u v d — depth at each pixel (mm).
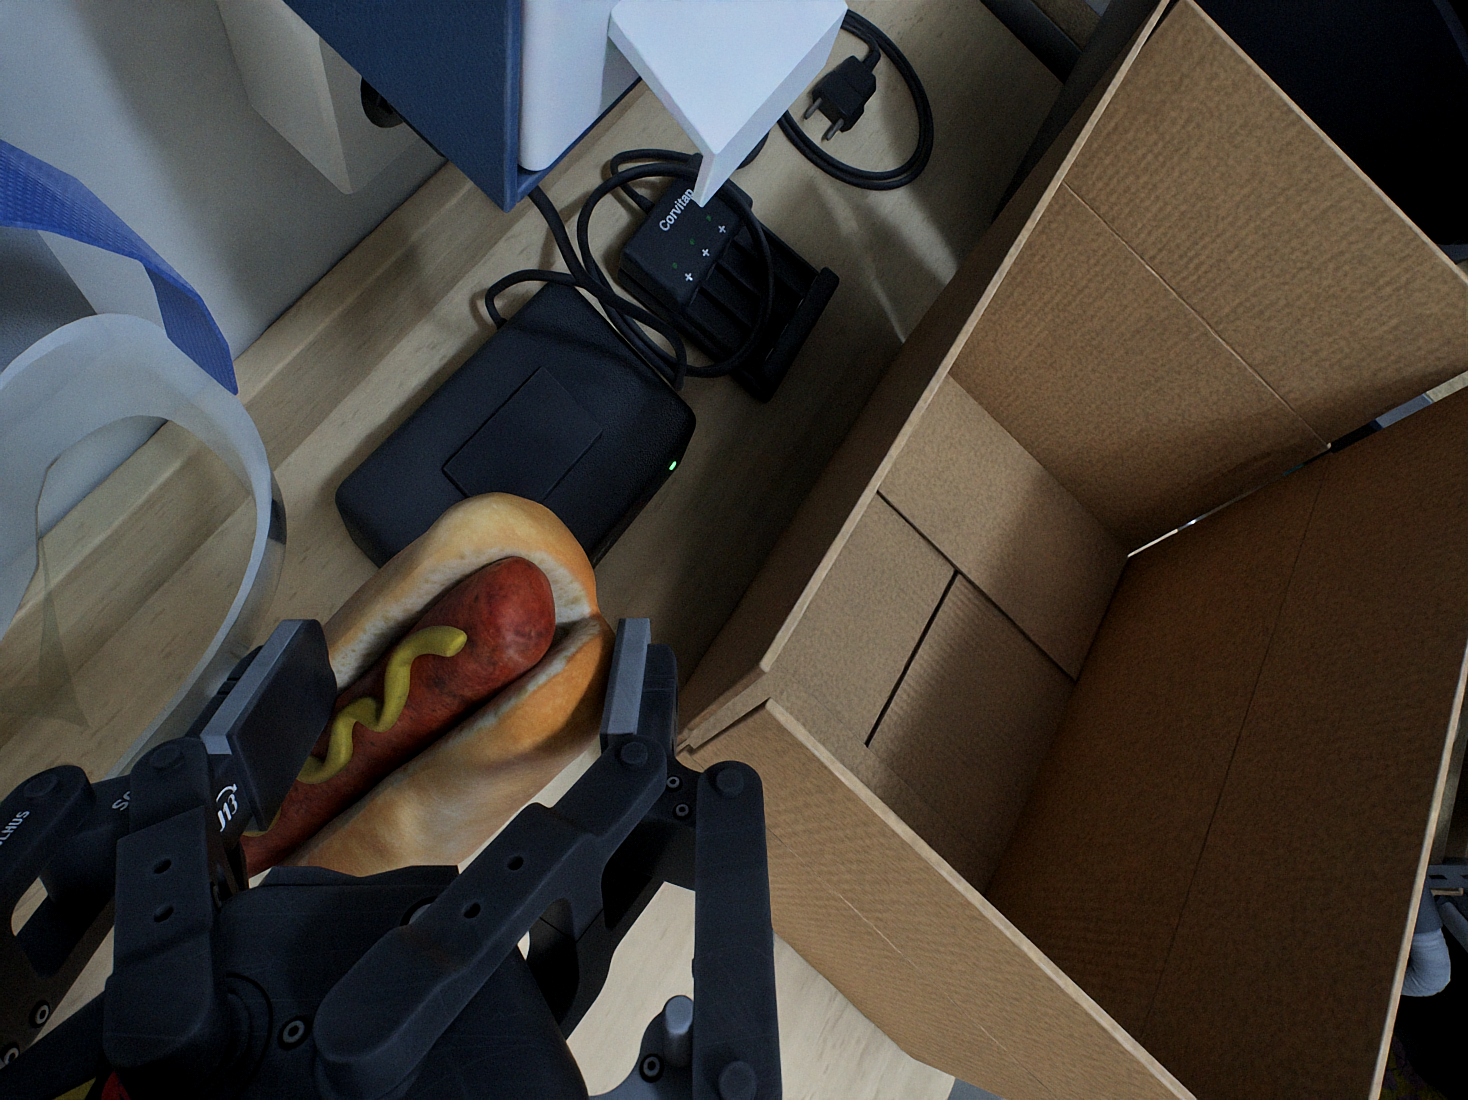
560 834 131
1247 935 277
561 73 127
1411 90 471
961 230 569
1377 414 375
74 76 226
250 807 165
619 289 479
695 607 443
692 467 464
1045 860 410
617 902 152
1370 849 255
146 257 156
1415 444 348
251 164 298
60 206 144
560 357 401
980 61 619
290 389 369
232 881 143
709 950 121
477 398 383
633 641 181
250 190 305
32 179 143
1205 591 425
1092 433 483
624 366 409
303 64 242
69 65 223
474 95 126
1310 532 376
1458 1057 1375
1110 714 436
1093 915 353
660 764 151
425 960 111
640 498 405
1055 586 503
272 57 251
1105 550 521
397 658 173
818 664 449
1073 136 294
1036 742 476
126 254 152
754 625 268
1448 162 450
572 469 388
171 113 258
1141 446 467
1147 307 409
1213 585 421
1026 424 510
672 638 435
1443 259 320
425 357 435
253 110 285
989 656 482
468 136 135
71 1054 110
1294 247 350
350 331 384
